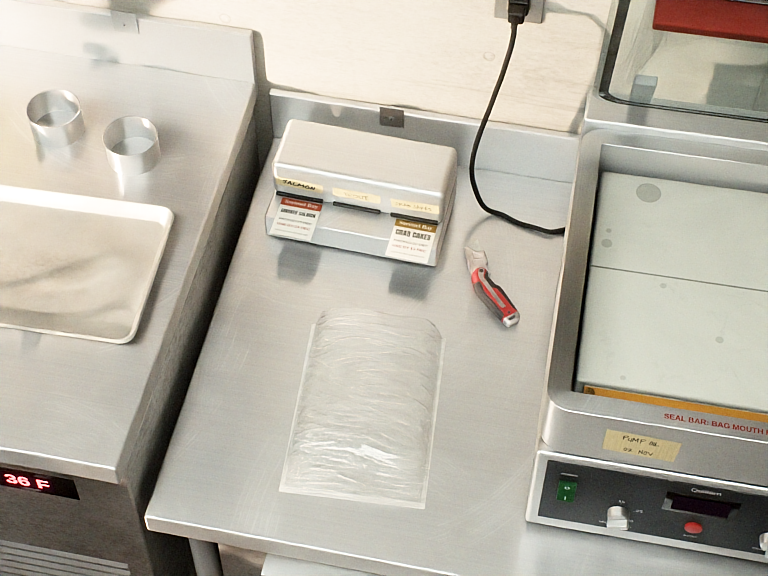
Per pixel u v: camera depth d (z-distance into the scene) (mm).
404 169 2141
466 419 2018
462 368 2069
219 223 2169
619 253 1869
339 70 2213
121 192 2118
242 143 2233
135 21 2196
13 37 2288
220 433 2007
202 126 2196
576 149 2218
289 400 2039
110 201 2075
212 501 1943
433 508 1934
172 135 2186
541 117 2202
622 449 1717
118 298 1996
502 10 2041
